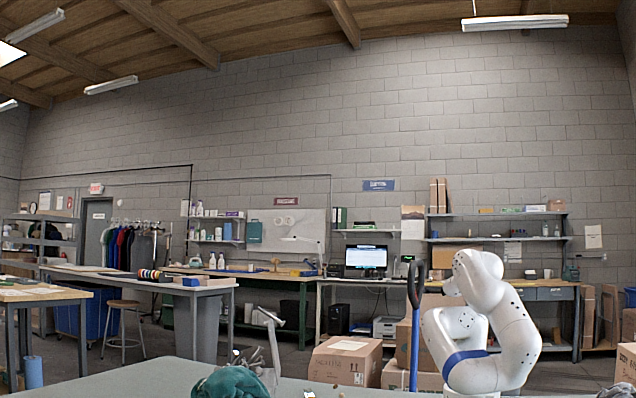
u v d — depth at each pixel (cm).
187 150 669.3
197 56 611.6
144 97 724.3
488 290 78.6
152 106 713.2
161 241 663.7
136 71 733.3
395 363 269.3
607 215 443.5
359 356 255.8
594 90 465.8
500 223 490.6
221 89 662.5
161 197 675.7
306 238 547.8
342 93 587.3
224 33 599.6
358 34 577.5
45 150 822.1
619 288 426.0
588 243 447.8
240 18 563.0
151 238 650.5
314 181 583.7
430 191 493.8
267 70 636.7
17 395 84.0
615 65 457.9
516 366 70.4
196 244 631.4
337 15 496.5
